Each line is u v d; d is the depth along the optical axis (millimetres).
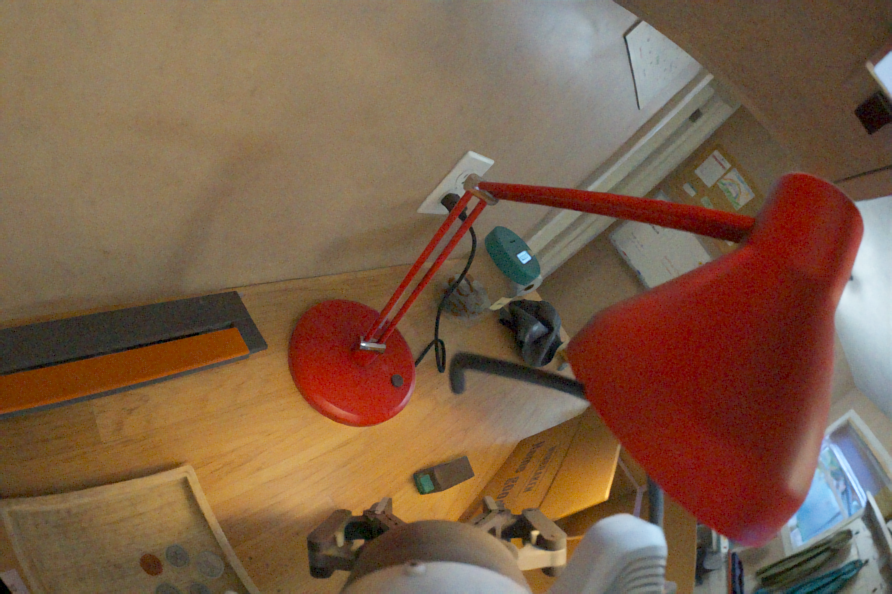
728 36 130
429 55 223
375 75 213
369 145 276
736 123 1384
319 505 227
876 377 1075
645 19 207
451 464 307
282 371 295
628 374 83
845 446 1199
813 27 58
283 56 156
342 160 271
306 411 285
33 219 84
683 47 194
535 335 601
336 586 175
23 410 53
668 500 294
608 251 1968
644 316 97
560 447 340
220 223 233
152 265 206
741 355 65
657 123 657
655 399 72
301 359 303
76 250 131
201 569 113
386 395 344
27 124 51
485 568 70
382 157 300
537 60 292
